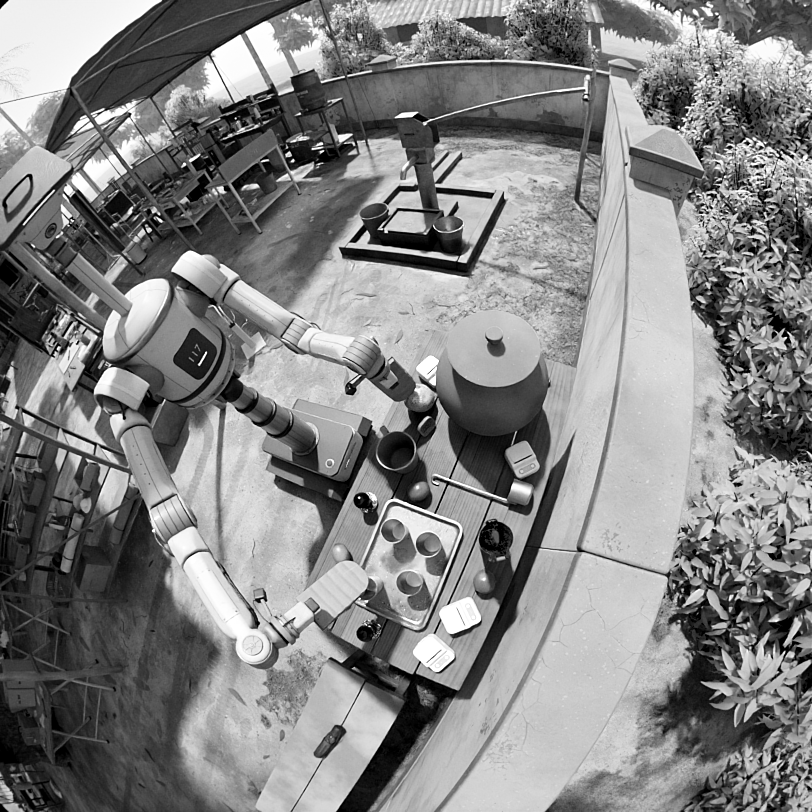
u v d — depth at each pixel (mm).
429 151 2072
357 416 1836
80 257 473
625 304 804
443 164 3171
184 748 1105
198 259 764
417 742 1128
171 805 758
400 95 3573
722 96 1239
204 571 519
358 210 3015
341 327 2322
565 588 546
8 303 5227
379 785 999
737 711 436
